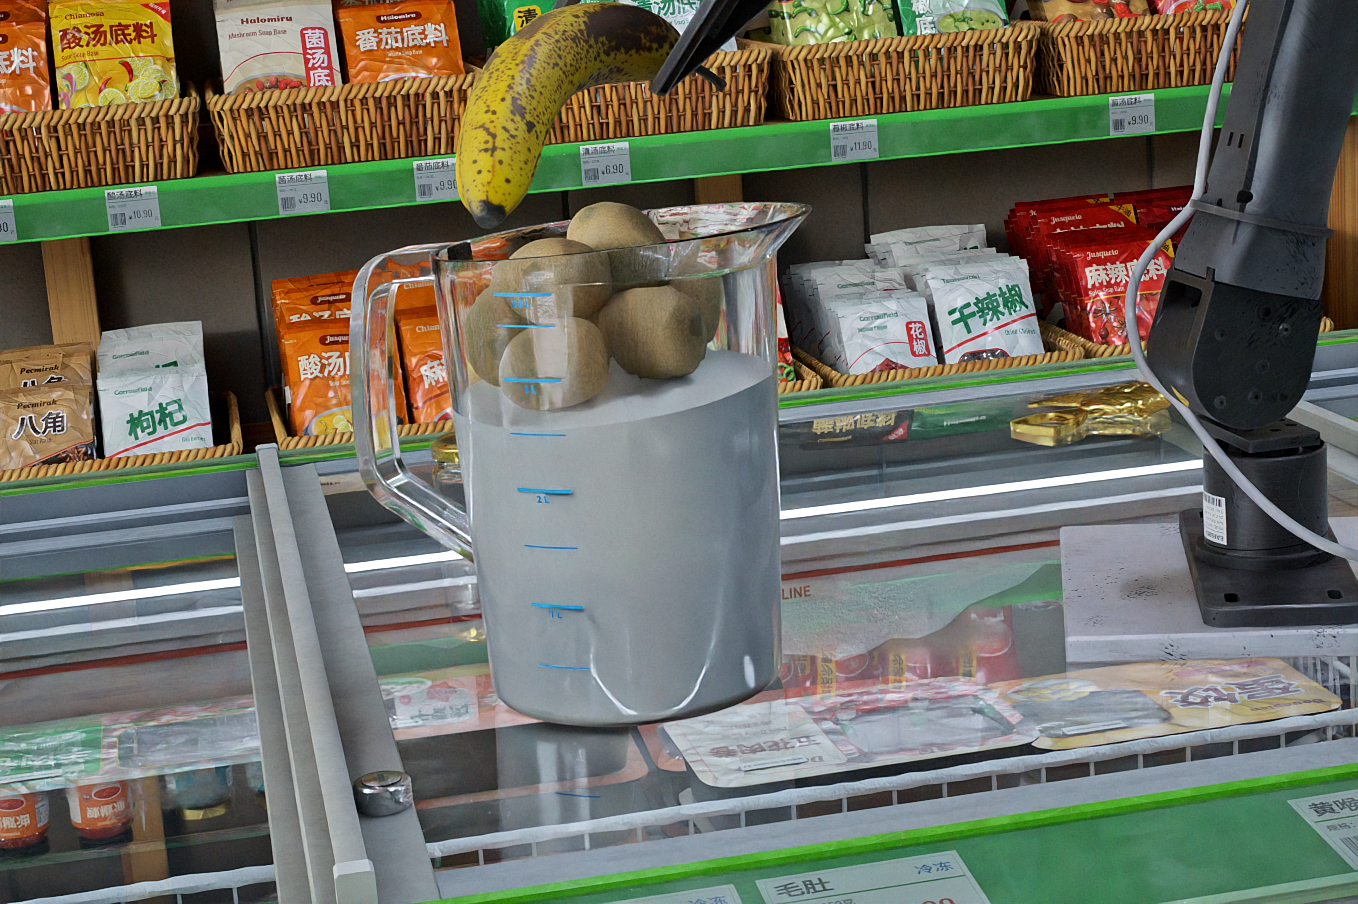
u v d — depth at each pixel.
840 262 3.201
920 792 1.459
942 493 1.758
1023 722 1.492
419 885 0.946
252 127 2.690
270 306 3.185
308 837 1.003
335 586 1.385
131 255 3.135
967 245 3.152
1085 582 1.240
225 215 2.697
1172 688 1.609
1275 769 1.000
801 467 1.759
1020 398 1.768
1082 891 0.910
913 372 2.896
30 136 2.639
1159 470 1.794
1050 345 3.048
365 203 2.726
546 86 1.054
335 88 2.694
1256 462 1.194
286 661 1.246
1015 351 2.973
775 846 0.960
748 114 2.823
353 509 1.699
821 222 3.313
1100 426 1.800
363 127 2.718
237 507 1.682
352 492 1.682
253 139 2.694
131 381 2.824
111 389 2.816
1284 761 1.006
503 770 1.575
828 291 3.052
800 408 1.766
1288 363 1.185
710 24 1.111
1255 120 1.168
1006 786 1.472
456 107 2.729
